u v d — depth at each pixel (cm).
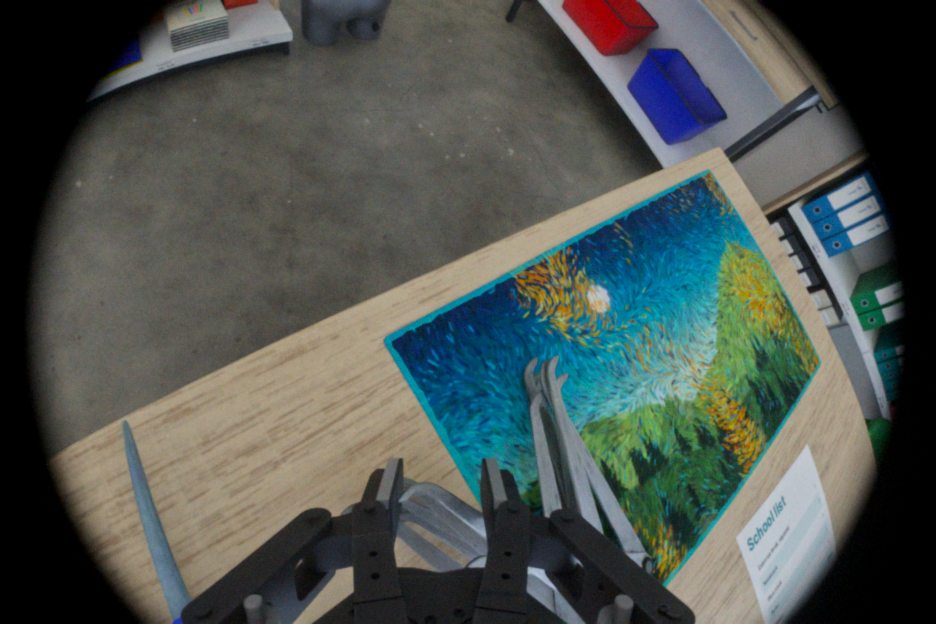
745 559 26.9
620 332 28.2
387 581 9.5
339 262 120.6
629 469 25.3
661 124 160.5
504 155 157.4
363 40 149.9
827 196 124.6
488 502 15.0
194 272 104.7
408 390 21.7
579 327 27.0
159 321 98.1
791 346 36.1
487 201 147.6
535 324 25.8
